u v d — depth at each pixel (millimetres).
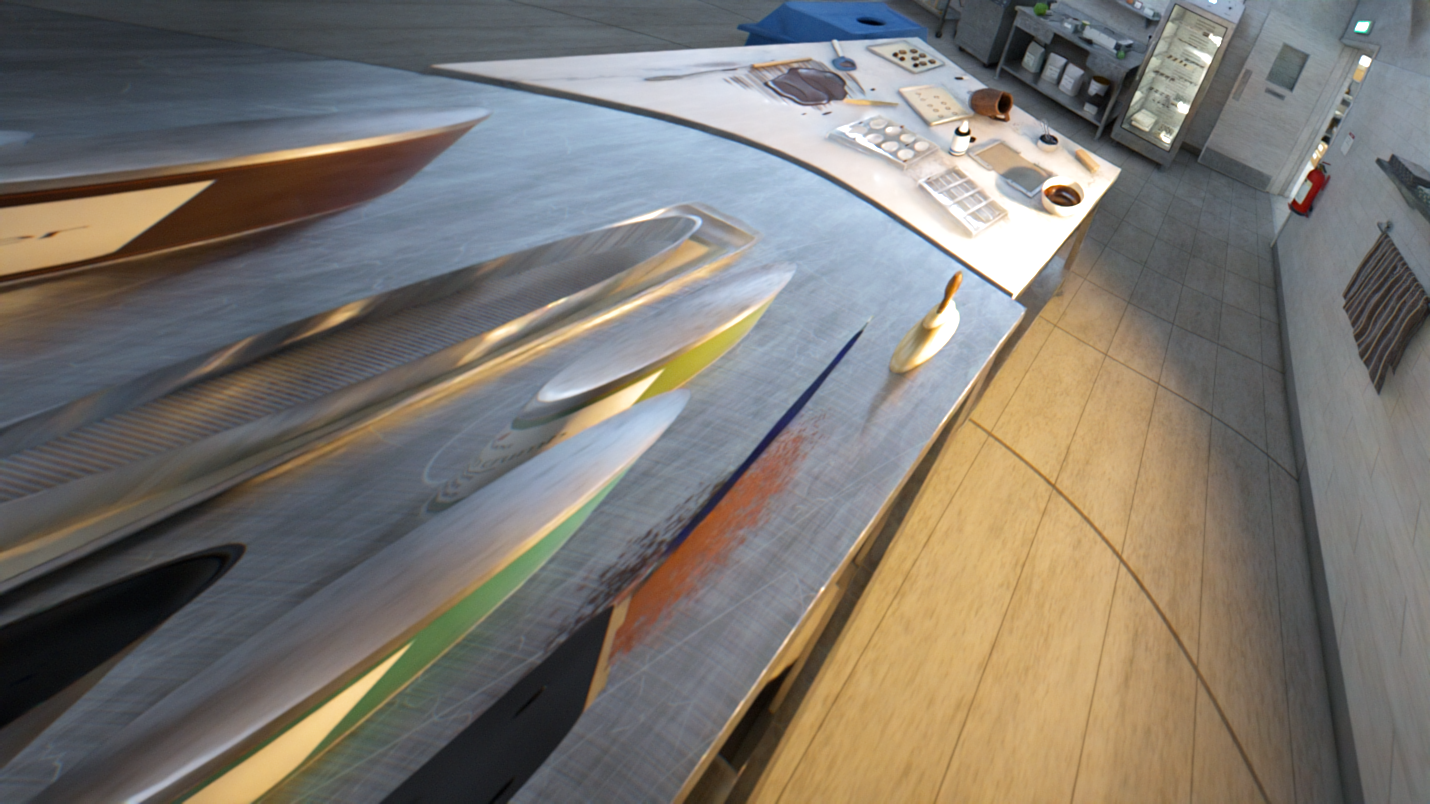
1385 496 842
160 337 493
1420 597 761
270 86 698
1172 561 886
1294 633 923
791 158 700
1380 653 817
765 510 408
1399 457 831
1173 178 2938
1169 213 2405
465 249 543
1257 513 1003
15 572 411
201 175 527
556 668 216
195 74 704
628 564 393
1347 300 1177
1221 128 3449
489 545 363
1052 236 855
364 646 345
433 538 367
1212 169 3453
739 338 478
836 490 417
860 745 711
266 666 344
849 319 510
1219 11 2822
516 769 210
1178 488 962
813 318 505
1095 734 764
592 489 376
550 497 374
